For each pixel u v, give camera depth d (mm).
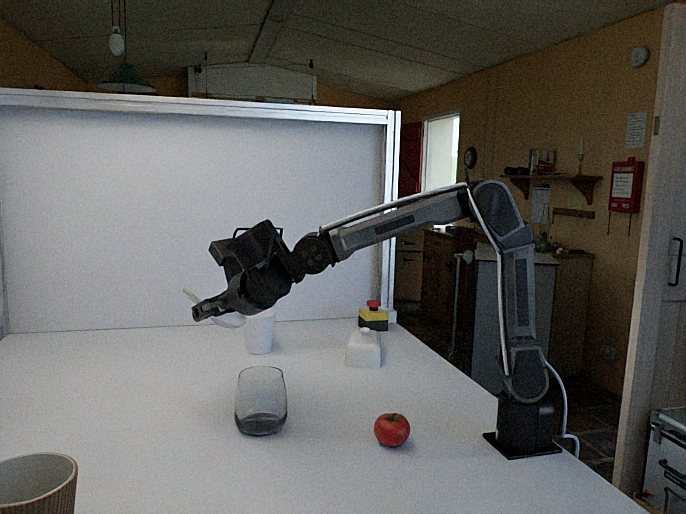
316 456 809
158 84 6286
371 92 6673
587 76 3509
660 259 2030
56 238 1356
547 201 3944
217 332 1425
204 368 1160
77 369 1131
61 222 1353
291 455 809
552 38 3709
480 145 4885
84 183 1354
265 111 1418
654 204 1982
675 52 1903
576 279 3473
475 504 698
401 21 3935
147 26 4143
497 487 738
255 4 3951
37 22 3669
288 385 1080
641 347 2073
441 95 5660
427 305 5217
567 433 886
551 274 2877
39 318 1374
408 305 5484
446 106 5549
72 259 1374
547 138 3933
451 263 4695
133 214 1398
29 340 1311
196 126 1406
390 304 1595
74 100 1291
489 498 712
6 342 1290
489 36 3907
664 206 1996
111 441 834
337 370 1171
